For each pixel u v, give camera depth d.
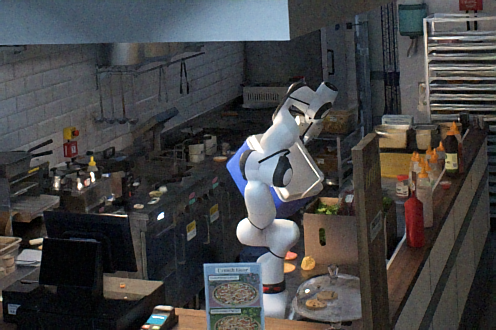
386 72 9.588
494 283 6.402
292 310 3.793
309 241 4.371
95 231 3.629
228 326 3.353
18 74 5.490
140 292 3.698
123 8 3.427
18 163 4.870
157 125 6.909
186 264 5.923
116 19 3.441
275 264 3.737
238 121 7.746
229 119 7.777
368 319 2.840
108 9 3.452
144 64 6.373
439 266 4.413
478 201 5.924
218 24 3.284
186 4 3.327
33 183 5.094
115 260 3.632
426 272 4.072
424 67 8.015
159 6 3.369
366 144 2.875
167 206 5.618
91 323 3.457
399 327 3.482
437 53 7.711
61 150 5.906
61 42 3.540
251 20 3.235
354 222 4.286
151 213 5.412
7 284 4.321
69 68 6.031
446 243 4.643
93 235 3.616
